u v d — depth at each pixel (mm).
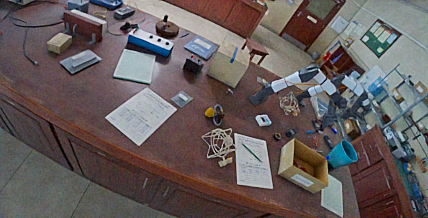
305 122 1445
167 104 986
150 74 1069
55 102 716
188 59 1183
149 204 1267
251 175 917
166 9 3810
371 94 3214
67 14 942
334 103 1146
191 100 1081
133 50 1152
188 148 876
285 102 1501
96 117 770
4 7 889
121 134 777
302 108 1566
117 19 1309
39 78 741
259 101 1333
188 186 867
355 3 4563
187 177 787
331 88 1092
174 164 797
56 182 1183
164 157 798
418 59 2504
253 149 1033
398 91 2705
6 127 1033
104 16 1258
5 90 671
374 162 2196
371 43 3829
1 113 879
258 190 879
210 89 1211
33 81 716
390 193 1775
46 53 843
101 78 911
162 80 1087
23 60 749
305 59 5536
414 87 2241
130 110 867
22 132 978
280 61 4433
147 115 892
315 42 5773
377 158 2173
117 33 1199
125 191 1170
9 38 777
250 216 1024
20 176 1061
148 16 1515
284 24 5622
